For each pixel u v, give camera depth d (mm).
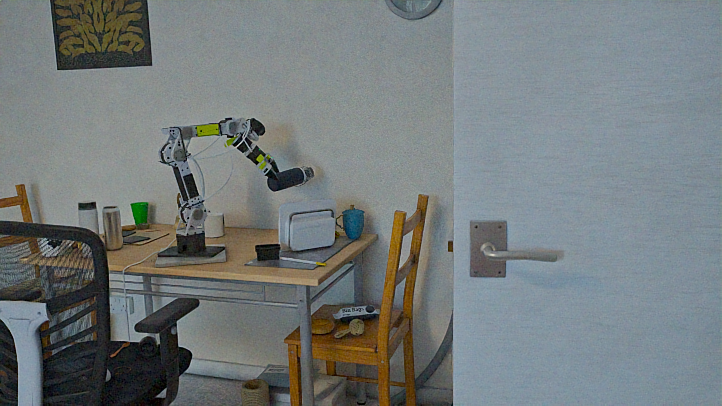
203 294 2858
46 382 1672
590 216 1058
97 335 1656
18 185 2944
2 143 3089
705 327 1062
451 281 2476
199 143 2736
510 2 1019
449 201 2426
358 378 2526
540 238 1076
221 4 2595
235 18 2585
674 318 1067
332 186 2571
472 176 1074
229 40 2610
